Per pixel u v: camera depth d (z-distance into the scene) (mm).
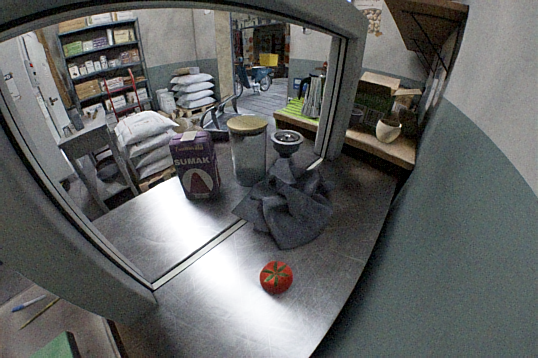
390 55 1326
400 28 592
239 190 487
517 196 56
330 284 283
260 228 375
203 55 3368
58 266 102
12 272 667
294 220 382
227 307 254
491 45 112
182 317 234
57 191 122
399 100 942
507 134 80
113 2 85
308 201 420
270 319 240
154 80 3151
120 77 2418
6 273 632
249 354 196
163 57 3041
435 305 94
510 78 77
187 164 381
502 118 90
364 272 435
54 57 1575
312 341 209
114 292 163
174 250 335
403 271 202
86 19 1523
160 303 247
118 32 2014
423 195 290
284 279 258
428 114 597
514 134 70
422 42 707
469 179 135
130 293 185
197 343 204
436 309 90
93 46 1988
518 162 62
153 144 1468
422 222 231
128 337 191
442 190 205
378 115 668
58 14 60
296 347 203
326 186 471
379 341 134
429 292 114
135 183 1719
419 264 167
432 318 87
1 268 638
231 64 3410
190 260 324
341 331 266
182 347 196
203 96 3431
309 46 1865
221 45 3025
